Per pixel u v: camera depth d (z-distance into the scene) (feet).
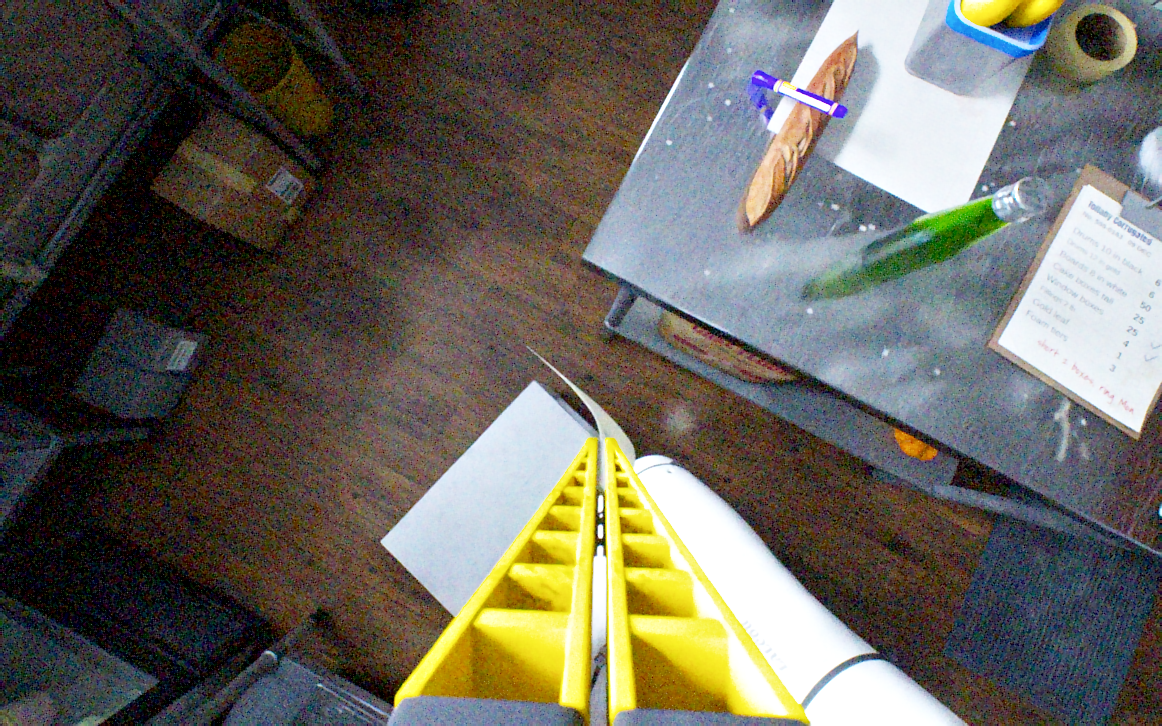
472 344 4.738
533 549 0.285
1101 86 1.985
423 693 0.164
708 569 1.178
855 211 1.886
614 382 4.728
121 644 3.371
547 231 4.905
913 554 4.596
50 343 4.630
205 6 4.550
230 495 4.497
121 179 4.571
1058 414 1.805
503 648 0.203
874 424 3.823
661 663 0.199
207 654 3.664
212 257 4.778
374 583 4.433
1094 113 1.969
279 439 4.573
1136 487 1.778
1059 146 1.945
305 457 4.559
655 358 4.769
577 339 4.772
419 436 4.612
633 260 1.837
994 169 1.925
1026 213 1.246
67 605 3.447
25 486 3.532
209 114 4.039
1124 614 4.565
